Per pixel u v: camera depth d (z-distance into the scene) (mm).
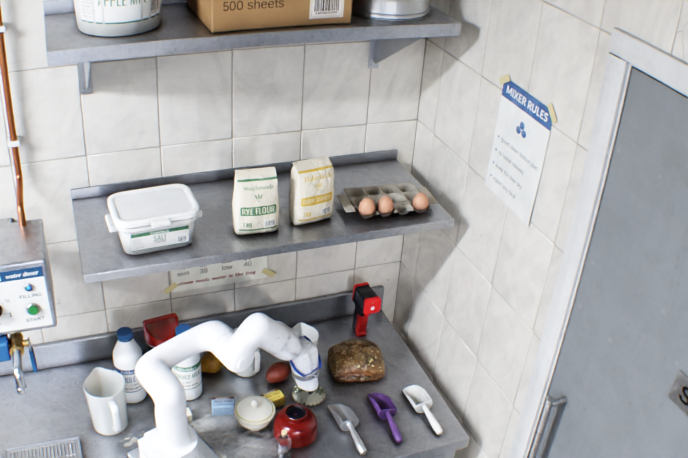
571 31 1541
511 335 1949
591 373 1645
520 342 1911
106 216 1794
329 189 1927
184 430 1870
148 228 1750
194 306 2341
